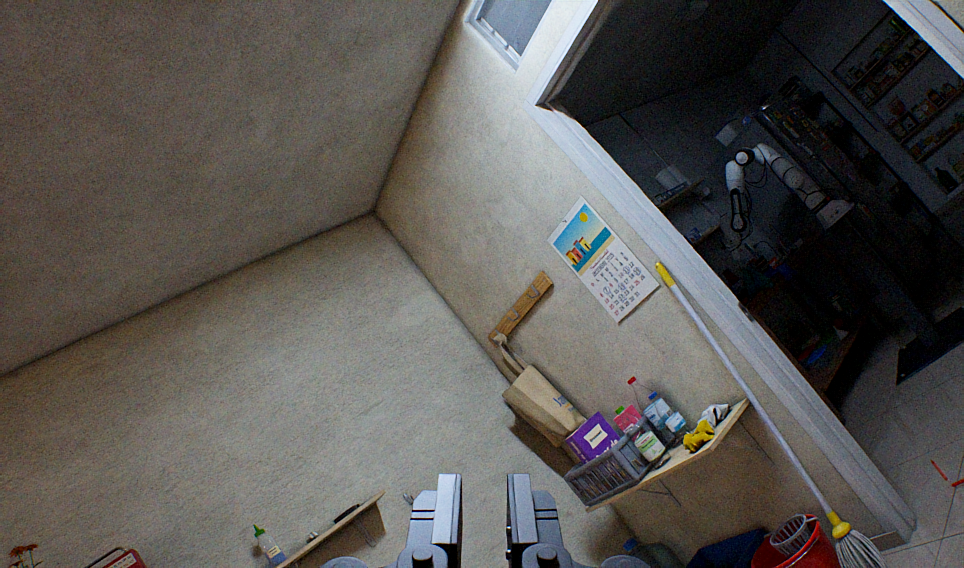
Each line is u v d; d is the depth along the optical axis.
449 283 3.123
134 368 2.379
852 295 4.332
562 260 2.520
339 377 2.752
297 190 2.651
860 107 5.845
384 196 3.213
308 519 2.364
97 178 1.758
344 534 2.391
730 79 6.222
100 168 1.736
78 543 1.959
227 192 2.306
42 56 1.318
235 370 2.565
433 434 2.791
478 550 2.578
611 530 2.883
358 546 2.387
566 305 2.609
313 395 2.656
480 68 2.398
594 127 4.632
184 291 2.639
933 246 4.920
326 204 2.929
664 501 2.673
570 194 2.350
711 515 2.504
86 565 1.934
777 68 6.289
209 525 2.192
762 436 2.167
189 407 2.397
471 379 3.029
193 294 2.662
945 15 1.280
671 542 2.751
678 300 2.199
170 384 2.412
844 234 3.291
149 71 1.592
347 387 2.743
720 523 2.485
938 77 5.353
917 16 1.322
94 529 2.006
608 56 3.774
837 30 5.690
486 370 3.092
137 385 2.349
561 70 2.184
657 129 5.005
